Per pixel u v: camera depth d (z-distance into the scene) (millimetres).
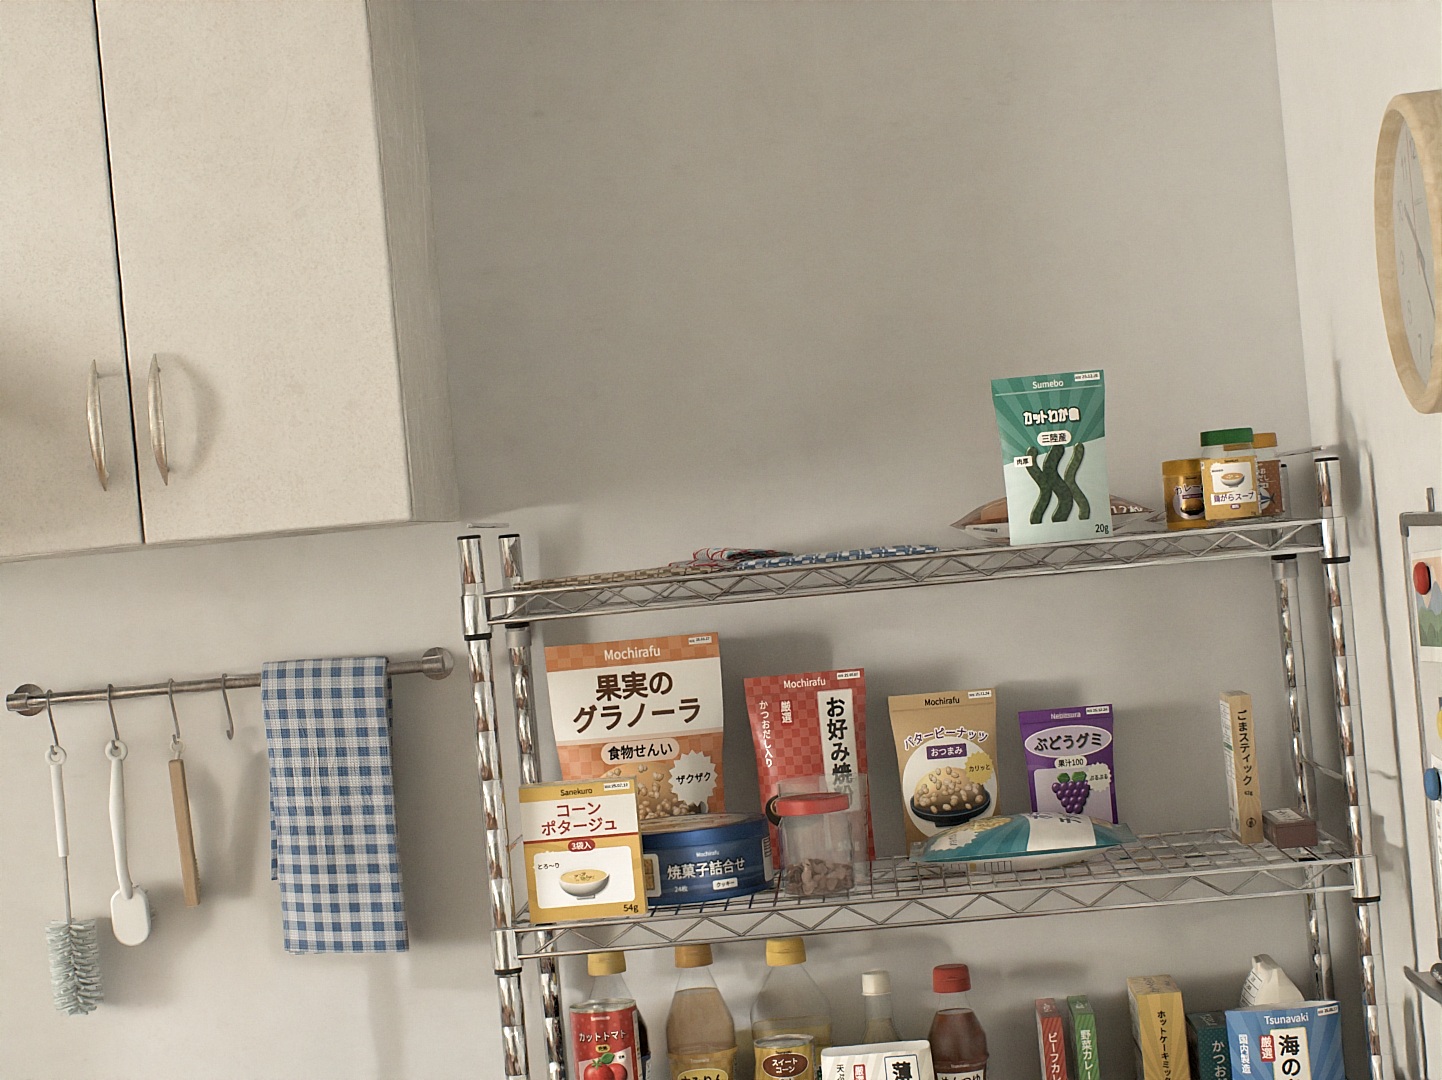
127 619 3406
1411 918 2978
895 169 3360
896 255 3360
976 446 3357
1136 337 3348
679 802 3269
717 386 3371
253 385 3024
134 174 3028
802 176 3365
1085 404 3003
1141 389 3348
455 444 3386
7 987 3415
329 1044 3398
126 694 3359
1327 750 3340
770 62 3366
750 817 3141
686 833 3059
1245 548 3319
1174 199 3345
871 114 3360
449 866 3390
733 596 3372
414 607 3389
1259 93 3339
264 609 3398
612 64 3374
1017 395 3009
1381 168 2578
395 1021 3394
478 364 3384
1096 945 3354
